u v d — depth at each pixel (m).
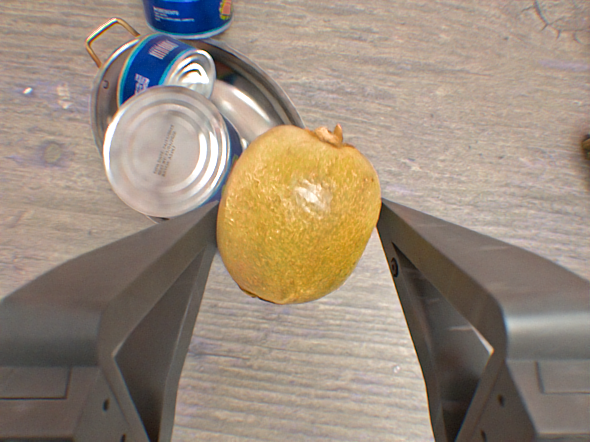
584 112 0.399
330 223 0.116
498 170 0.390
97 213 0.400
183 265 0.112
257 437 0.346
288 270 0.120
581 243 0.370
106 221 0.398
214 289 0.377
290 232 0.116
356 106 0.413
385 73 0.420
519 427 0.068
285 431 0.346
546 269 0.083
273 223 0.116
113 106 0.416
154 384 0.104
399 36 0.429
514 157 0.392
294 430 0.346
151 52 0.341
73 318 0.073
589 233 0.372
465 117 0.404
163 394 0.103
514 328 0.071
